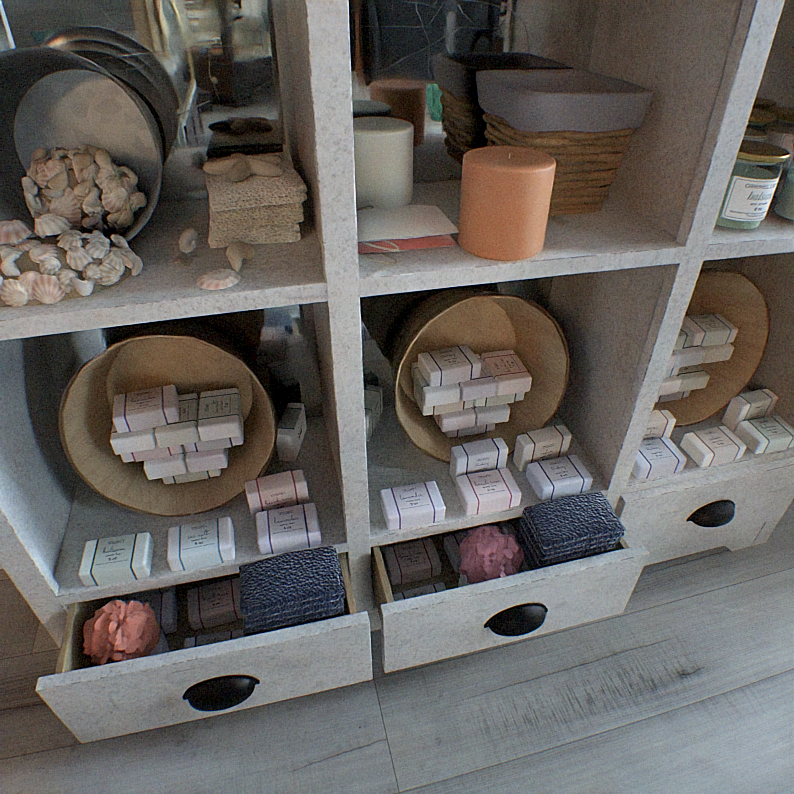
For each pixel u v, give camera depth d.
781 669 0.967
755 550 1.174
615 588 0.880
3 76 0.579
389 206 0.748
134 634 0.750
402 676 0.965
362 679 0.842
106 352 0.742
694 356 1.009
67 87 0.658
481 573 0.844
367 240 0.633
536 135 0.667
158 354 0.892
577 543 0.835
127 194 0.642
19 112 0.660
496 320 1.013
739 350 1.062
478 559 0.843
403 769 0.848
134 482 0.877
